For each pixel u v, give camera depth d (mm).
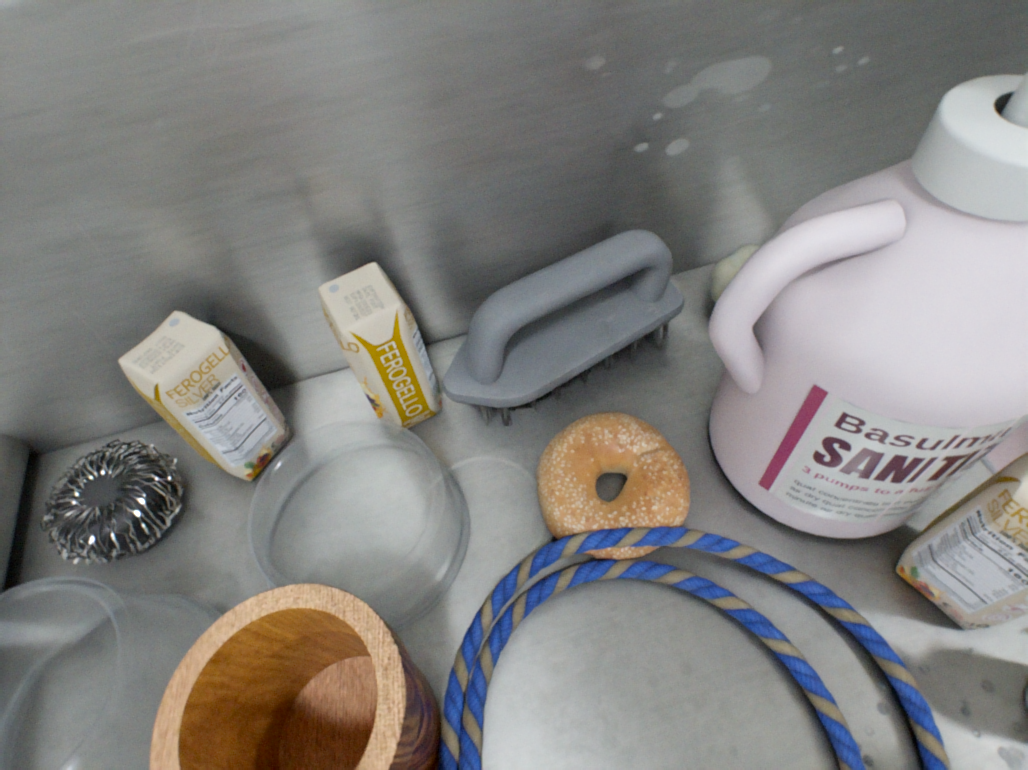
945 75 374
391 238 347
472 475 365
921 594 307
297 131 285
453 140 311
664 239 414
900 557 318
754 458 309
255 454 361
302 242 332
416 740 240
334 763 280
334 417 397
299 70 265
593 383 396
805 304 237
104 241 300
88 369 358
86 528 328
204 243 316
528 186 347
